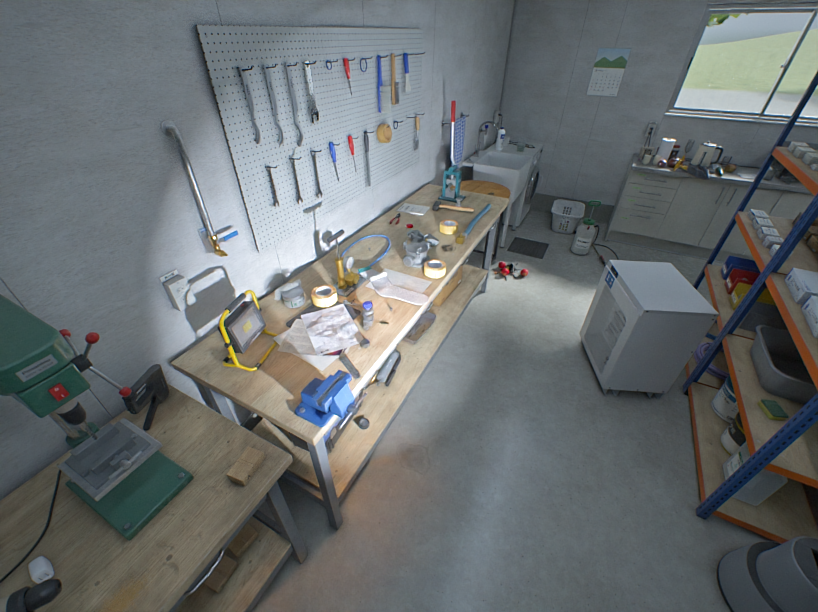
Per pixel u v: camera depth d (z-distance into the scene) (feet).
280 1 4.896
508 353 9.166
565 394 8.133
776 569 4.679
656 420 7.596
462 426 7.462
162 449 4.044
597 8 12.110
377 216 8.780
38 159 3.243
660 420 7.596
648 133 13.050
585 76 13.209
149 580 3.079
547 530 5.908
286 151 5.619
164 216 4.351
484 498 6.310
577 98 13.668
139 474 3.712
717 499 5.713
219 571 4.659
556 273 12.226
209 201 4.809
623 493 6.388
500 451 7.019
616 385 7.886
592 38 12.568
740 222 8.068
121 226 3.977
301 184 6.105
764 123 11.704
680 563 5.547
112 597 2.986
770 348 6.638
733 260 8.819
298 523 5.977
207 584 4.549
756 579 4.857
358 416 6.672
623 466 6.786
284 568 5.475
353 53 6.318
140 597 2.987
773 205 11.240
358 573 5.428
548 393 8.154
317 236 6.990
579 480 6.570
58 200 3.445
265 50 4.817
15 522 3.438
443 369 8.722
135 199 4.023
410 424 7.495
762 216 7.882
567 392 8.179
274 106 5.106
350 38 6.149
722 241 8.929
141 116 3.849
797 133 11.478
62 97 3.267
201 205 4.573
